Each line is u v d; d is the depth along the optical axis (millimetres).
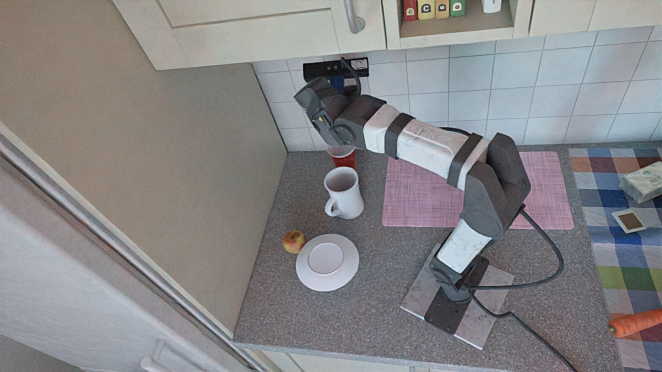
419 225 1052
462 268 772
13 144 507
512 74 977
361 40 601
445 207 1070
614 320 793
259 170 1119
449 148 577
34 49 500
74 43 555
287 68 1067
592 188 1016
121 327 816
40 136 508
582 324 831
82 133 567
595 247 920
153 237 707
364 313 940
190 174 811
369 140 654
